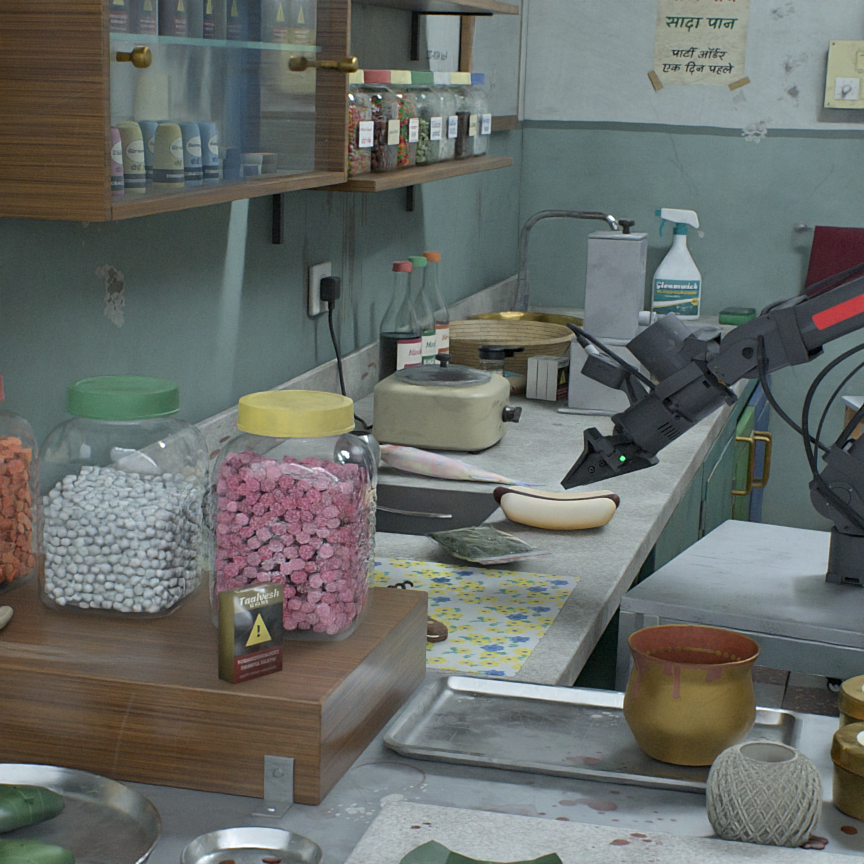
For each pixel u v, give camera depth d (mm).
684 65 3987
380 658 1427
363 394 2934
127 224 2070
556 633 1722
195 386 2319
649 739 1384
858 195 3958
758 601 1744
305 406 1395
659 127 4034
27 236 1836
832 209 3979
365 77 2528
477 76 3107
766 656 1699
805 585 1804
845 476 1780
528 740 1439
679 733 1364
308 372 2677
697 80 3988
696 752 1374
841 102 3881
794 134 3964
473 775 1367
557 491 2312
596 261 2814
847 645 1668
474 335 3293
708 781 1252
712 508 2882
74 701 1332
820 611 1716
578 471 1885
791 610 1717
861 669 1662
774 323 1774
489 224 3870
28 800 1239
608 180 4090
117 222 2043
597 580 1907
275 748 1298
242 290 2453
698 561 1883
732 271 4065
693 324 3929
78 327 1970
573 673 1674
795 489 4141
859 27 3880
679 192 4055
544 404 2923
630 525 2146
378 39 2958
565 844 1205
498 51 3694
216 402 2397
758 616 1695
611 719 1491
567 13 4029
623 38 4011
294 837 1222
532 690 1531
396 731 1414
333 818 1282
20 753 1354
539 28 4053
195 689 1304
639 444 1855
